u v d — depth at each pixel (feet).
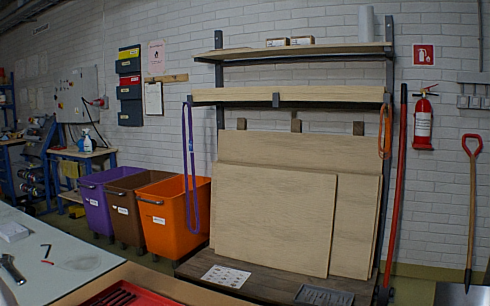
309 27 6.997
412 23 5.955
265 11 7.399
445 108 5.975
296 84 7.404
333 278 6.653
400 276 6.942
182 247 7.656
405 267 6.909
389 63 6.203
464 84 5.698
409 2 5.886
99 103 10.229
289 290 6.295
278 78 7.580
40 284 2.163
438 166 6.240
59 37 11.487
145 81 9.474
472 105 5.580
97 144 11.230
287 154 7.410
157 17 8.928
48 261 2.504
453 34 5.605
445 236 6.374
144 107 9.750
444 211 6.314
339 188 6.680
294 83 7.422
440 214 6.366
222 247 7.825
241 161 7.966
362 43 5.468
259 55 7.189
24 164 11.090
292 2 7.054
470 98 5.576
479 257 6.047
